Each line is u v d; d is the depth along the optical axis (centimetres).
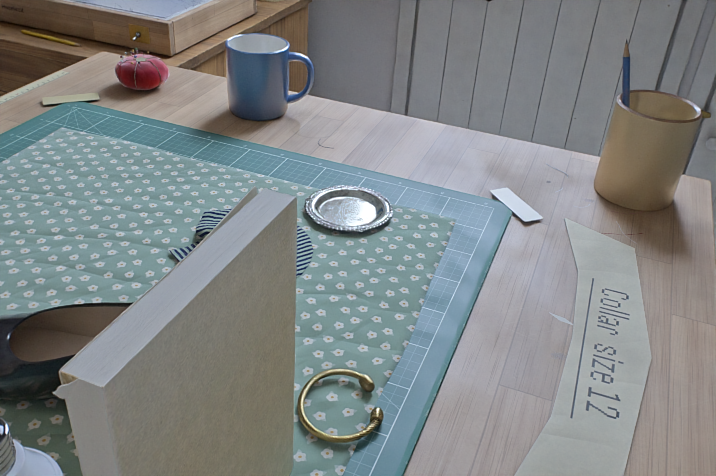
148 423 27.7
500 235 73.4
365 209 75.9
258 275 33.9
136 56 97.4
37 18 158.4
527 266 69.6
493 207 78.1
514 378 56.4
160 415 28.4
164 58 150.5
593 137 211.4
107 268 64.4
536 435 51.6
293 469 47.3
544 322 62.5
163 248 67.6
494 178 84.5
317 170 82.7
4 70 160.6
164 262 65.7
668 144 75.5
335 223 73.2
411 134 93.3
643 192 78.8
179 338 28.3
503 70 211.2
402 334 59.4
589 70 202.2
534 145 92.9
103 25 152.8
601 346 60.0
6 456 32.0
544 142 217.6
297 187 79.0
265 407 39.4
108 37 153.9
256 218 33.8
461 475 48.2
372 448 49.2
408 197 78.7
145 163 81.4
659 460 50.4
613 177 80.0
